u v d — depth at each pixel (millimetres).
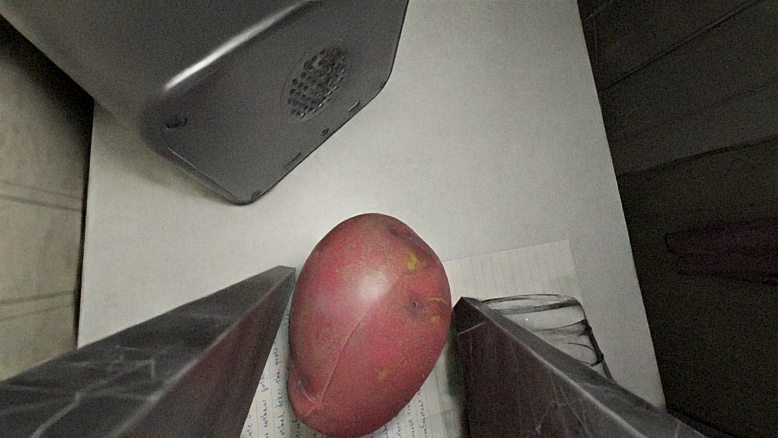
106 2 65
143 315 130
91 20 64
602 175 222
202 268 139
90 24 64
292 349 98
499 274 182
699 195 867
